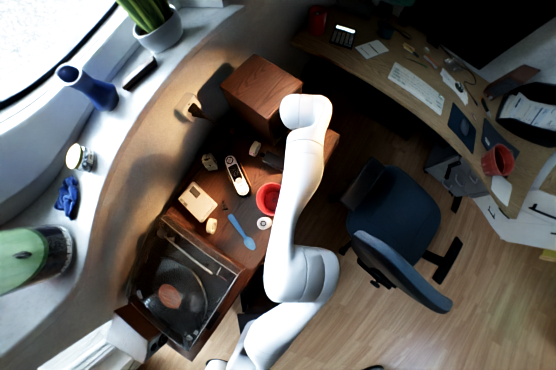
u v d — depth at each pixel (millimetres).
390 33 820
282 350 378
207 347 1421
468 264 1439
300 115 426
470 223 1482
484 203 1287
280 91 605
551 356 1329
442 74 869
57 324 456
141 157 580
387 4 803
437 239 1481
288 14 768
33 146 338
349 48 879
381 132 1578
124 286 774
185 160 833
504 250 1427
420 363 1331
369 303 1445
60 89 327
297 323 361
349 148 1569
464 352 1328
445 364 1320
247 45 715
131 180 585
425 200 1066
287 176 378
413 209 1059
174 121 638
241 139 855
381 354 1380
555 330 1349
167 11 339
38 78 323
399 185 1074
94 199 394
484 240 1453
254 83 610
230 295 791
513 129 813
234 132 841
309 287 304
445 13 631
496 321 1353
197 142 841
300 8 796
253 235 815
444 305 460
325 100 422
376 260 580
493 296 1379
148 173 654
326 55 882
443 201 1511
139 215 715
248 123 791
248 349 396
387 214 1059
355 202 882
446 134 834
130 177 574
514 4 580
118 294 721
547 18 589
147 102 417
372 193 1065
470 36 651
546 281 1390
